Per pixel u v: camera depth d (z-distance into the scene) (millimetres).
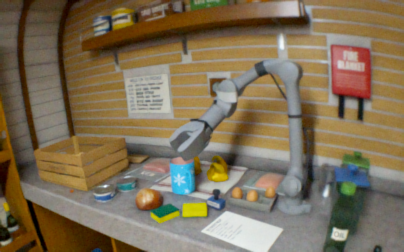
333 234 546
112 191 1041
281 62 679
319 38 769
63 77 1759
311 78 862
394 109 672
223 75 1105
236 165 1231
